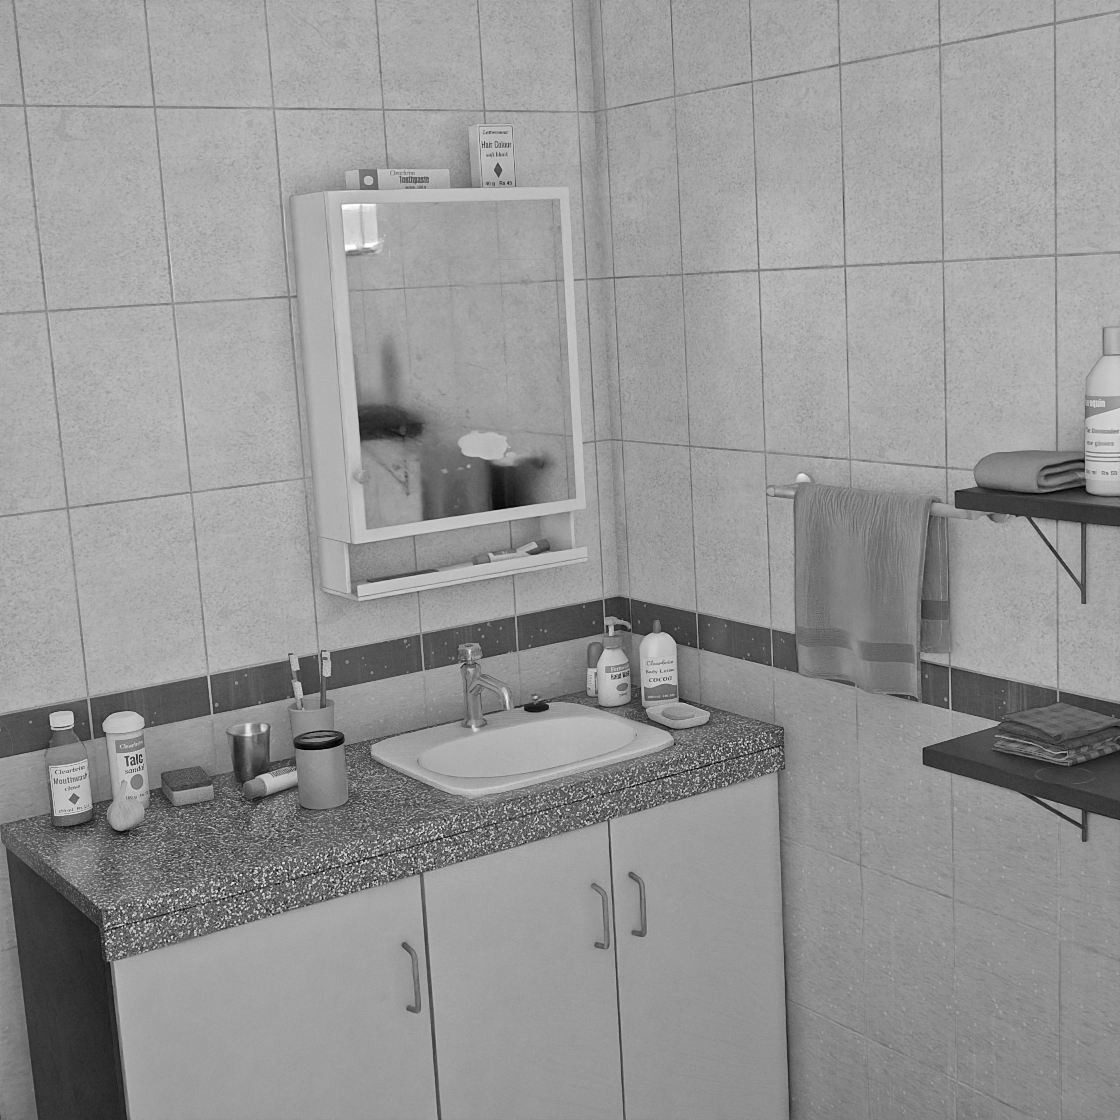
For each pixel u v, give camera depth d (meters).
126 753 2.521
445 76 2.818
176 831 2.438
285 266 2.688
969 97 2.289
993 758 2.143
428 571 2.856
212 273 2.618
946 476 2.423
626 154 2.940
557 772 2.591
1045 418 2.260
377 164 2.763
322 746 2.482
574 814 2.570
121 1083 2.218
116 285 2.532
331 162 2.714
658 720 2.865
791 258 2.628
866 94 2.446
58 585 2.531
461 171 2.856
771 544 2.766
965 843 2.497
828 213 2.546
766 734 2.785
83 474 2.534
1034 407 2.273
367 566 2.834
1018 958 2.441
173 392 2.602
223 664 2.701
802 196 2.588
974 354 2.347
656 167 2.875
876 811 2.648
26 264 2.451
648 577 3.065
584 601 3.108
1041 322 2.243
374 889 2.390
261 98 2.633
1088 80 2.127
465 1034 2.510
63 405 2.505
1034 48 2.188
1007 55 2.226
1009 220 2.263
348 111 2.722
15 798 2.528
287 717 2.778
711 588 2.916
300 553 2.759
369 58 2.733
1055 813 2.260
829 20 2.487
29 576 2.504
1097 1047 2.342
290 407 2.720
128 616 2.600
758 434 2.754
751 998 2.847
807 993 2.856
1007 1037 2.482
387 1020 2.427
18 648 2.506
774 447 2.726
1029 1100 2.464
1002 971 2.472
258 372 2.681
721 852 2.770
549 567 2.887
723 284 2.773
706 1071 2.805
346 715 2.843
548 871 2.567
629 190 2.947
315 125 2.691
